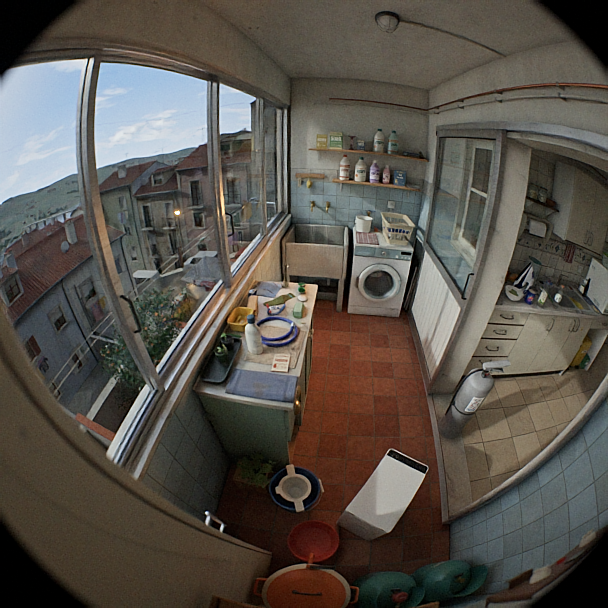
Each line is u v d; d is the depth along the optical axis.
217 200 1.330
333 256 2.666
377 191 2.800
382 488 1.040
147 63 0.509
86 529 0.092
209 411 1.187
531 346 1.802
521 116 0.761
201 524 0.325
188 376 1.038
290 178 2.904
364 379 2.245
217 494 1.290
